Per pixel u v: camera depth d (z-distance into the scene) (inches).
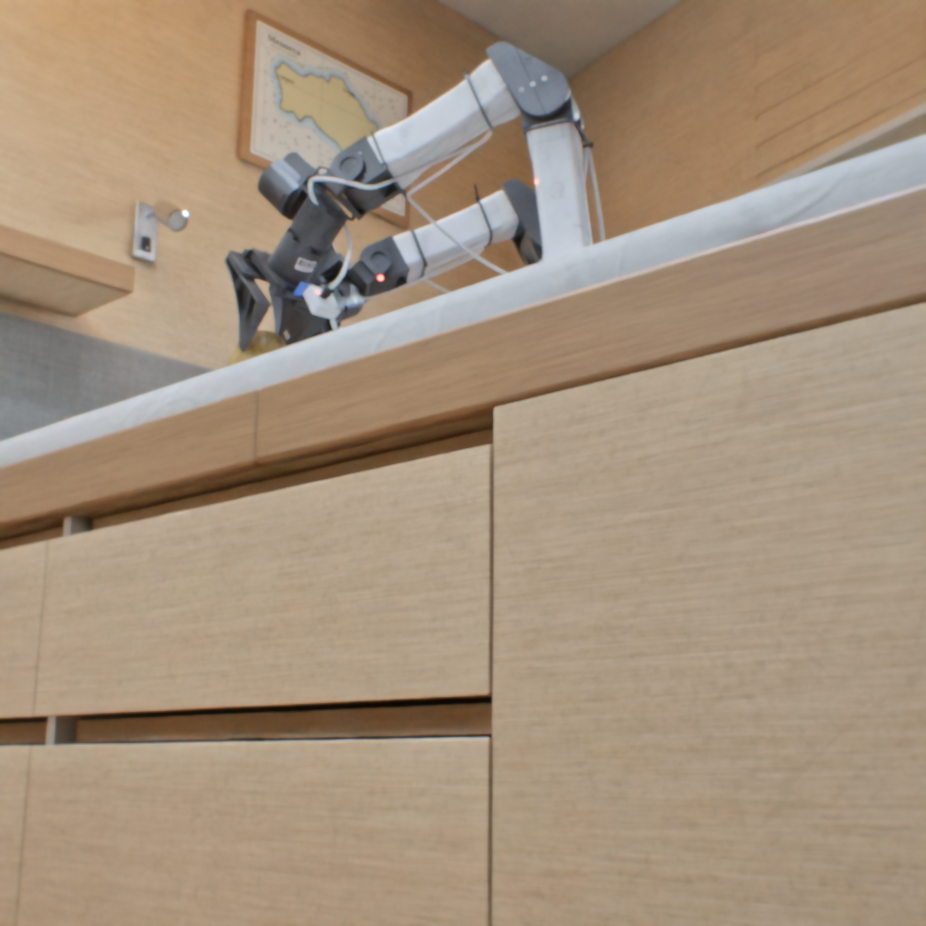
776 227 35.82
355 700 42.57
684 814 33.25
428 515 41.52
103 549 54.37
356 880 40.85
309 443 46.27
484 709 40.80
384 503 43.03
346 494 44.42
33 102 90.69
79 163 92.60
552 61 134.13
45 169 90.55
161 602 50.81
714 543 34.06
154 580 51.40
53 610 56.26
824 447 32.36
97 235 92.75
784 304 33.88
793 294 33.74
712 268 35.64
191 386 54.21
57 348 87.28
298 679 44.44
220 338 99.17
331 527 44.65
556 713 36.62
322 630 44.03
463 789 38.49
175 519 51.15
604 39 130.04
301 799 43.27
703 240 37.52
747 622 32.98
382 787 40.79
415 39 120.65
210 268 99.51
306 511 45.72
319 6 112.32
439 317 44.56
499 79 63.47
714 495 34.32
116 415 57.90
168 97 99.16
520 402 39.65
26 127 89.99
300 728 46.57
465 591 39.84
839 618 31.29
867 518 31.25
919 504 30.42
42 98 91.26
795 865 30.95
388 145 64.44
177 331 96.42
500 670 38.32
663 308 36.55
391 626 41.78
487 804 37.77
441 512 41.14
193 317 97.66
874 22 101.71
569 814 35.71
